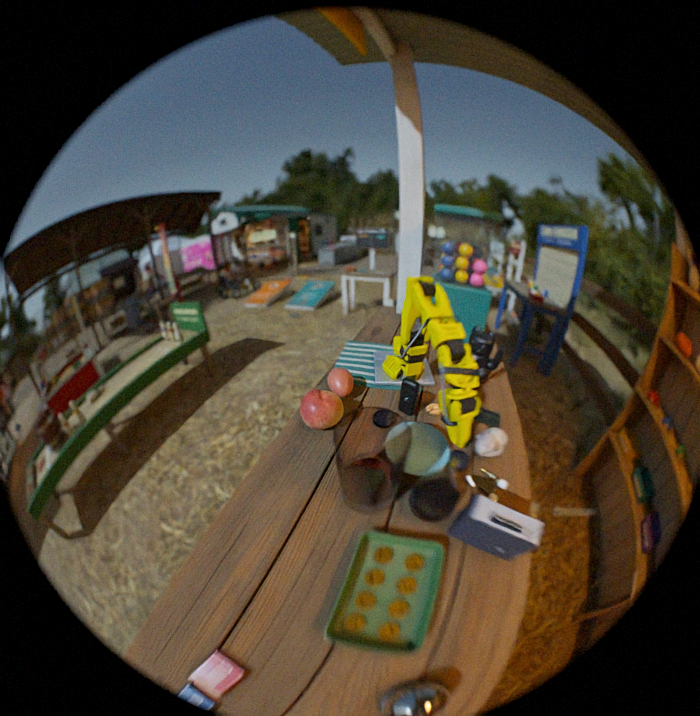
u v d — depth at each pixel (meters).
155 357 1.669
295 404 1.807
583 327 1.407
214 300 4.915
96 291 5.993
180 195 4.215
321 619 0.164
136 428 1.492
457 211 0.473
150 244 3.999
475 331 0.496
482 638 0.103
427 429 0.413
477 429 0.418
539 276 2.173
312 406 0.401
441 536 0.256
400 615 0.162
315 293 3.844
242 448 1.434
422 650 0.112
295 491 0.332
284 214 7.791
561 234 1.392
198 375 2.195
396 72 0.277
